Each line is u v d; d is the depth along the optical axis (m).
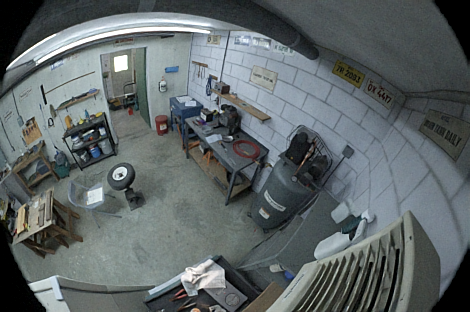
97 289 0.230
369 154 0.977
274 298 0.367
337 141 1.208
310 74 1.162
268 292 0.389
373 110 0.834
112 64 3.305
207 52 2.100
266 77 1.540
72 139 1.386
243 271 0.834
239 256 1.596
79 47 0.612
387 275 0.092
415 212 0.178
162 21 0.957
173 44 2.146
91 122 1.603
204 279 0.660
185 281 0.612
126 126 3.048
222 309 0.521
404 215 0.088
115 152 2.250
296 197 1.214
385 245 0.107
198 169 2.593
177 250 1.471
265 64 1.474
